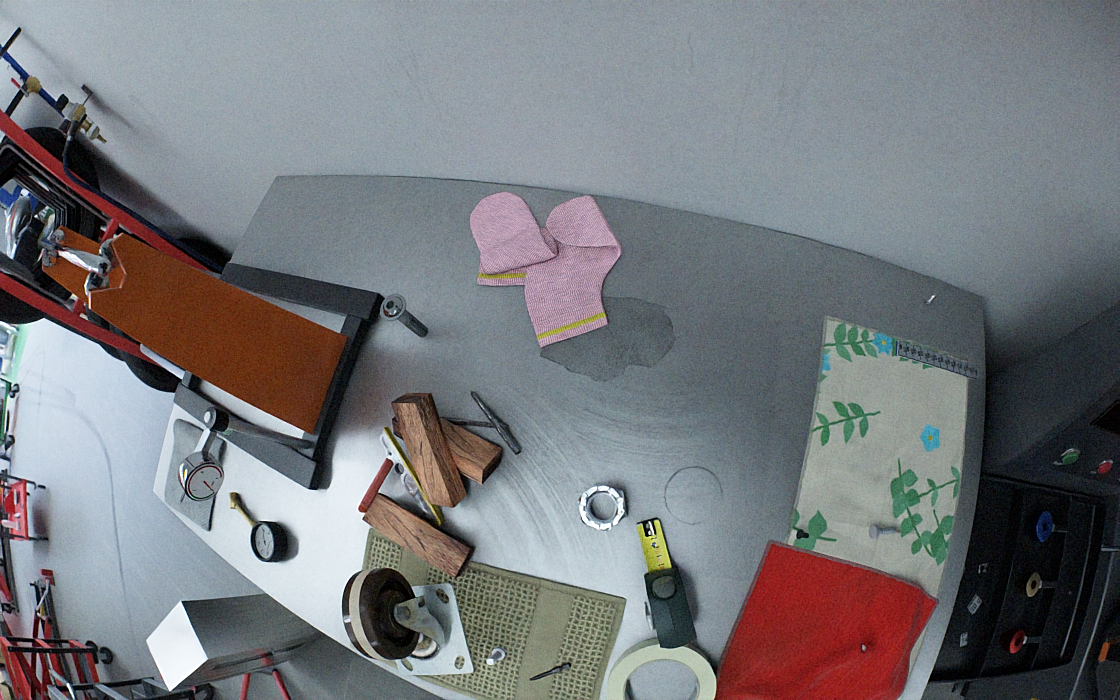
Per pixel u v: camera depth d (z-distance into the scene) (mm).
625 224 581
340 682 1228
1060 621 320
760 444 469
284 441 484
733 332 513
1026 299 415
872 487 427
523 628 444
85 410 1958
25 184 743
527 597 455
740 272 534
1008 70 188
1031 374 353
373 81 474
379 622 357
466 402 540
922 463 420
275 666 1270
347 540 509
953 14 181
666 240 564
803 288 514
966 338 451
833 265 516
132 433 1768
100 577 1531
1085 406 248
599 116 461
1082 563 338
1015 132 234
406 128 561
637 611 435
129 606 1441
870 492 425
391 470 529
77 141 699
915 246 455
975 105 242
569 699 409
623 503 452
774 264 530
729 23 296
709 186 517
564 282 563
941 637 344
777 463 459
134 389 1862
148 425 1753
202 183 880
